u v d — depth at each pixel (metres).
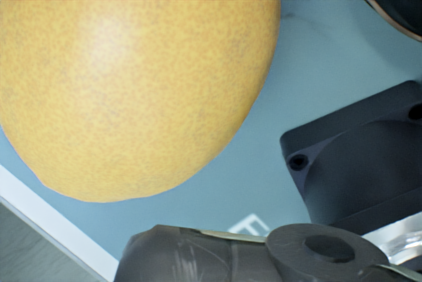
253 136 0.287
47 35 0.188
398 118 0.272
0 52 0.198
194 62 0.188
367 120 0.272
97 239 0.306
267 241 0.092
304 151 0.276
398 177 0.247
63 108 0.193
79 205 0.297
